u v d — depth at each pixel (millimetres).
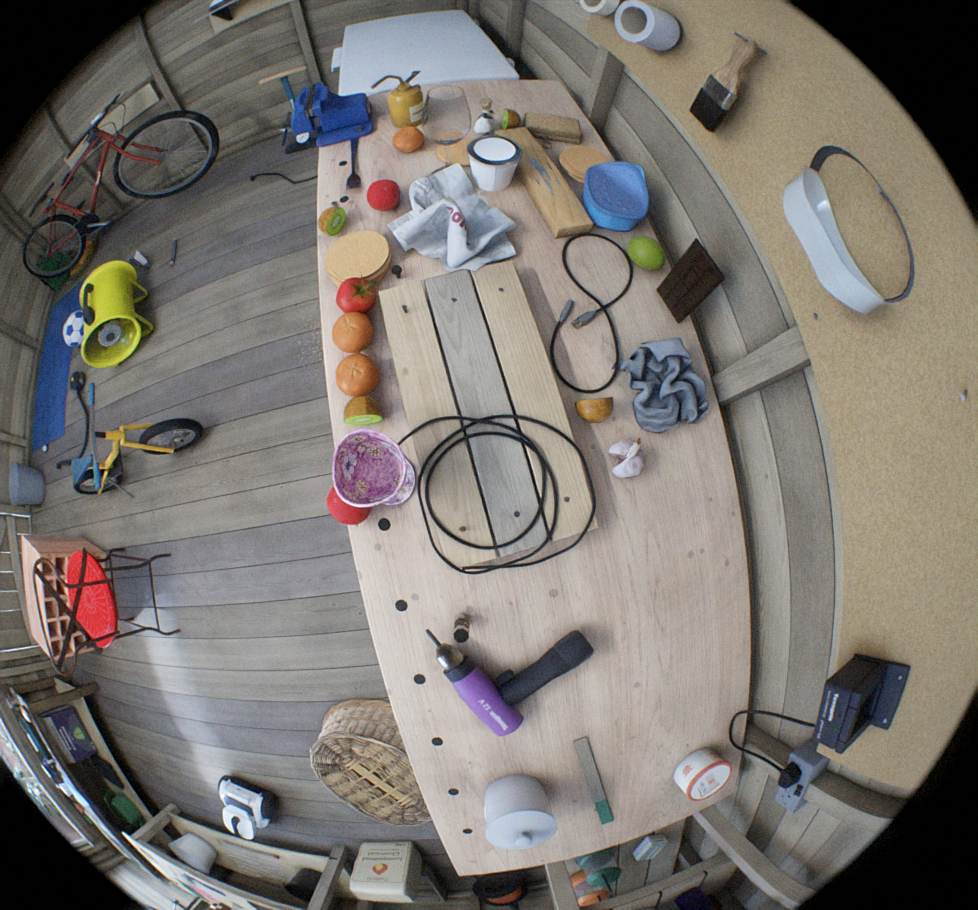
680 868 721
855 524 327
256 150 1742
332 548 1481
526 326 608
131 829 822
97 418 1529
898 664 193
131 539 1461
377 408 588
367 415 578
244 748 1350
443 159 685
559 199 649
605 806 539
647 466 623
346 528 1491
